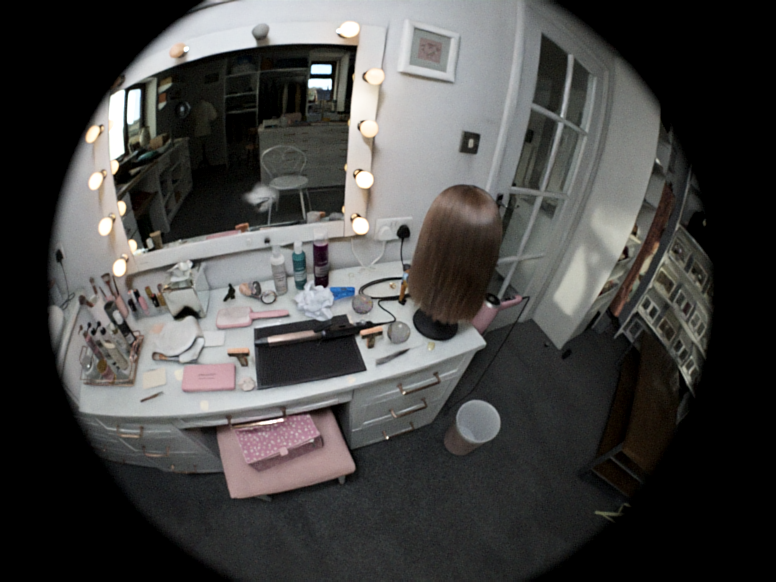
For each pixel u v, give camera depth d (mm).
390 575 669
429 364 758
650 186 1209
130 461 673
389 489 1043
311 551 738
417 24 525
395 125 764
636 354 1778
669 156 900
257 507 864
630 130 890
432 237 637
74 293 520
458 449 1142
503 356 1736
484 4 497
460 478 1095
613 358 1745
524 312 1946
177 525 601
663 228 1228
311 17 448
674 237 1226
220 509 793
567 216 1410
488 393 1505
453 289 653
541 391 1517
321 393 651
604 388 1509
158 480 766
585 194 1349
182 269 703
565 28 549
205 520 709
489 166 986
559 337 1799
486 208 558
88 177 399
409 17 518
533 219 1300
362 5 458
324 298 836
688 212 1082
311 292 880
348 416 913
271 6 375
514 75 719
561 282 1737
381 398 824
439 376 883
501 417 1377
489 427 1158
